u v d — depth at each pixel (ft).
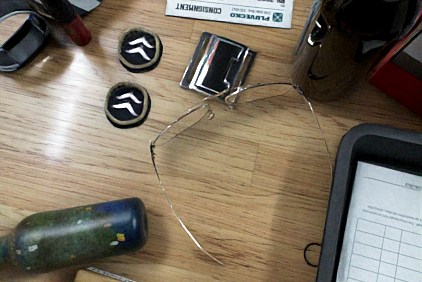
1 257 0.991
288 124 1.176
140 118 1.168
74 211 1.005
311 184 1.138
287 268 1.092
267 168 1.149
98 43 1.236
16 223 1.126
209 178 1.145
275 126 1.175
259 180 1.142
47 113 1.191
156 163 1.156
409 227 1.087
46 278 1.094
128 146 1.167
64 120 1.186
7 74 1.217
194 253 1.102
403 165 1.129
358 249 1.076
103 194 1.139
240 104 1.190
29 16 1.208
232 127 1.176
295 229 1.113
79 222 0.976
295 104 1.188
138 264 1.098
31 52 1.224
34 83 1.211
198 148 1.164
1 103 1.199
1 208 1.135
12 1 1.075
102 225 0.972
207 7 1.251
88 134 1.176
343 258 1.072
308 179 1.141
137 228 0.981
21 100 1.200
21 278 1.095
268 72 1.210
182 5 1.253
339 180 1.008
